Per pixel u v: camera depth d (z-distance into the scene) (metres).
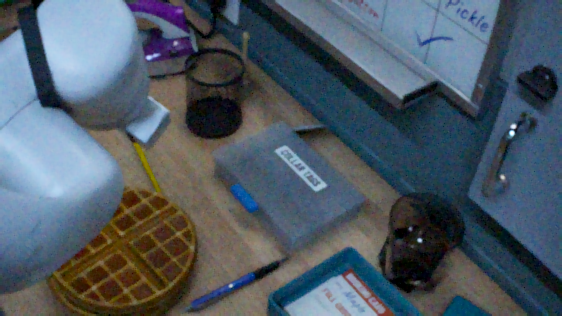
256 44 1.041
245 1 1.017
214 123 0.942
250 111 0.971
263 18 0.994
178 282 0.706
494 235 0.763
